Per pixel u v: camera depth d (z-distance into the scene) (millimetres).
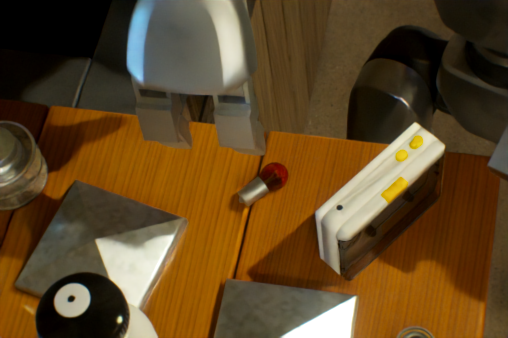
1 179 901
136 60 744
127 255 878
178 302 875
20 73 1107
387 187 816
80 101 1082
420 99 1225
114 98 1079
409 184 823
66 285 665
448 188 902
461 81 1146
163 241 889
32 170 923
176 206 919
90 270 873
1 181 900
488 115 1156
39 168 925
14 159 906
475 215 887
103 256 874
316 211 813
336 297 850
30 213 930
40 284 881
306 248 887
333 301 847
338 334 832
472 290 854
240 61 728
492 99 1138
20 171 903
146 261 880
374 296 860
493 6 997
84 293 660
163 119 776
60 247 889
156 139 794
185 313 869
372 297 860
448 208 892
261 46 1498
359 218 805
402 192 823
